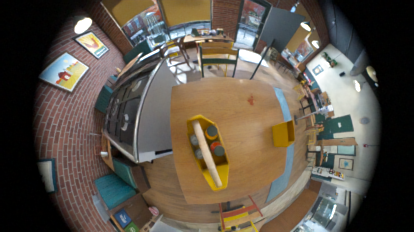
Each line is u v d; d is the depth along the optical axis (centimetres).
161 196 85.0
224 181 16.6
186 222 60.0
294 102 121.2
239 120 38.4
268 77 135.8
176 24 57.1
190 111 40.0
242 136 36.7
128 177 51.0
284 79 140.3
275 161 32.0
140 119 26.1
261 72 138.7
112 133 24.4
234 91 41.9
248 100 40.5
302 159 78.5
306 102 123.2
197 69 138.6
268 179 29.4
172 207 77.5
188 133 32.6
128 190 33.3
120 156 93.5
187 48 164.9
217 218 67.7
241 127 37.6
